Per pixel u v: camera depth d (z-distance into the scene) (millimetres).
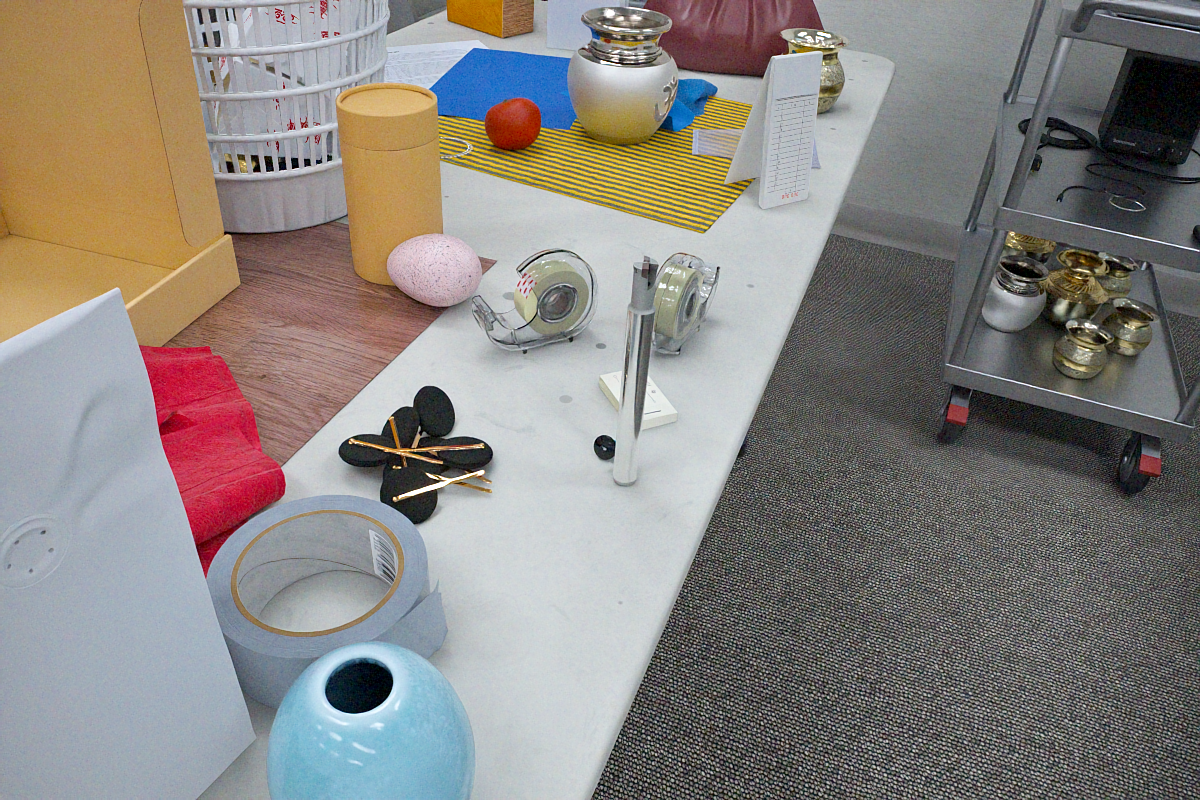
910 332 2178
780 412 1888
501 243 842
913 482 1730
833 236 2580
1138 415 1623
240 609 428
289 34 718
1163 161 1811
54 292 727
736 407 657
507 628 485
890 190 2475
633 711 1290
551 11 1337
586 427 629
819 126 1155
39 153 737
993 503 1694
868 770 1232
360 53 783
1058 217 1539
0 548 266
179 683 360
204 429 575
